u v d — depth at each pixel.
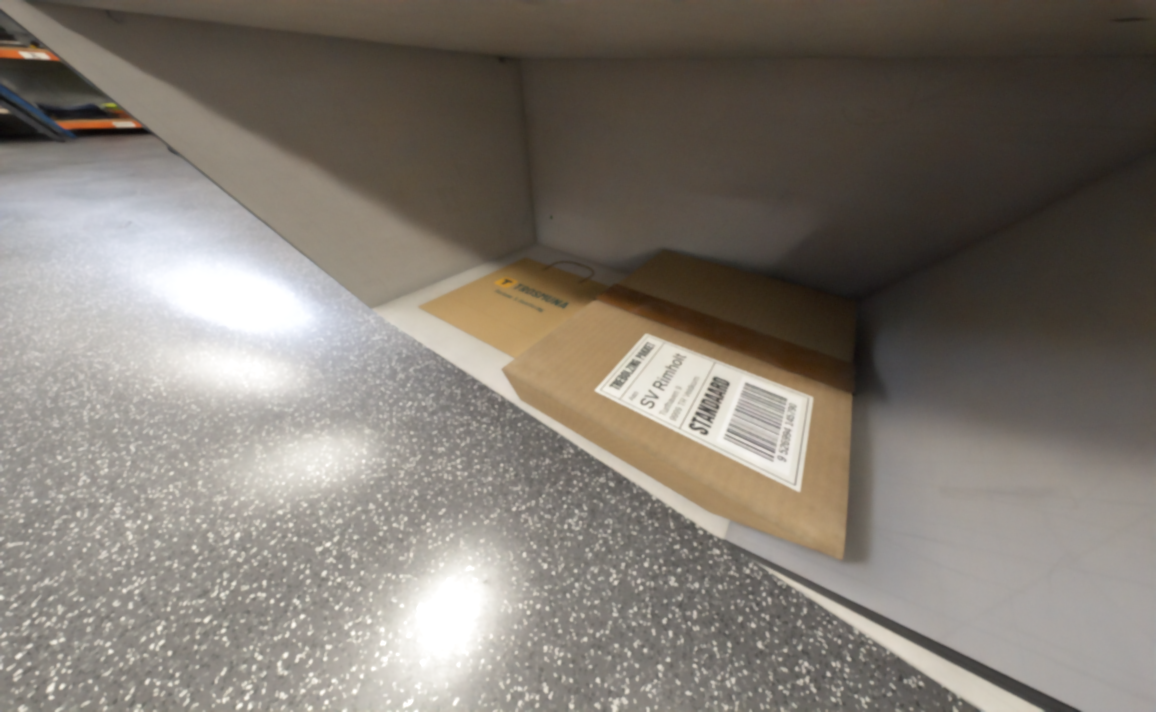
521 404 0.287
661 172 0.329
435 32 0.171
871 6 0.088
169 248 0.702
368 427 0.361
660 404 0.170
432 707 0.201
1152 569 0.072
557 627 0.233
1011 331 0.149
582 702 0.205
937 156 0.208
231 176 0.220
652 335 0.220
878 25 0.109
